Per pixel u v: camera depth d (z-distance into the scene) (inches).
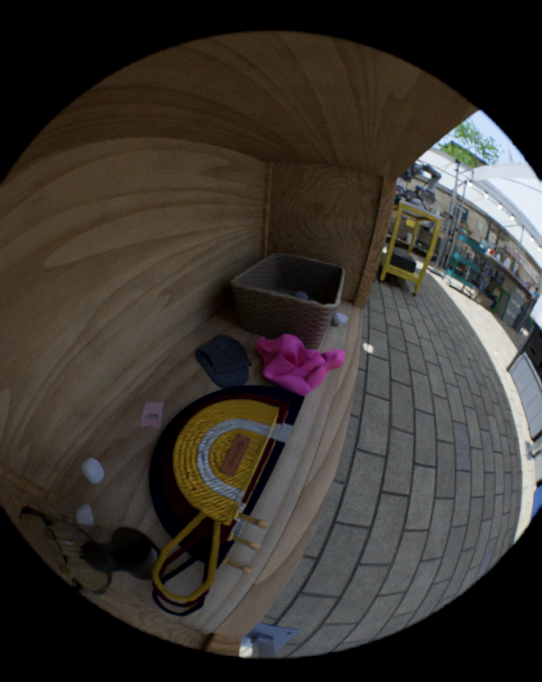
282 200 20.32
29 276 3.43
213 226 15.17
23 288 3.26
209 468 7.17
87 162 3.23
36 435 4.32
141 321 11.95
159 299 12.93
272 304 15.19
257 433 8.77
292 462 10.06
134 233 8.75
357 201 16.94
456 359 28.44
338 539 10.14
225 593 3.54
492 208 57.63
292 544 6.30
